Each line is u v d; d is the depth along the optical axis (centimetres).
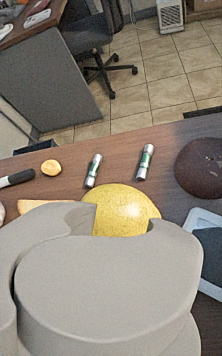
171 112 127.6
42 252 5.5
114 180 28.0
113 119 141.6
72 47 118.2
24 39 89.8
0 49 92.4
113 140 31.2
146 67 155.0
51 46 94.5
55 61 102.6
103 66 151.2
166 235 8.5
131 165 28.1
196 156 22.3
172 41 160.1
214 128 26.4
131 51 171.3
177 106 128.1
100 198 19.7
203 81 130.3
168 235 8.5
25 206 29.7
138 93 144.8
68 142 146.4
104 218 18.5
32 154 36.0
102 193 20.0
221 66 131.1
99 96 157.5
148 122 130.2
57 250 5.8
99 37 113.0
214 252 17.7
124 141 30.4
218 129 26.1
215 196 22.0
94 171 28.4
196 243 8.2
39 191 31.6
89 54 184.4
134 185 26.6
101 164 29.9
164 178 25.7
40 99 127.4
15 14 105.7
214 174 21.0
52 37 90.1
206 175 21.3
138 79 151.6
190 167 22.4
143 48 167.9
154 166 26.9
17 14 107.1
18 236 6.1
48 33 88.1
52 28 86.0
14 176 32.6
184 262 6.3
